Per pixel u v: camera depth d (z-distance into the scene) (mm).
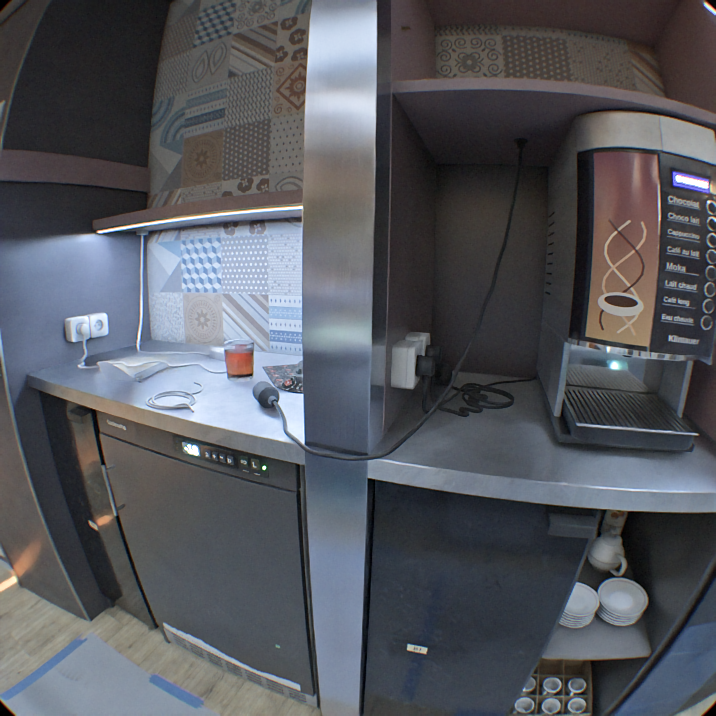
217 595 914
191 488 838
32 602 1133
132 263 1386
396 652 755
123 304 1370
